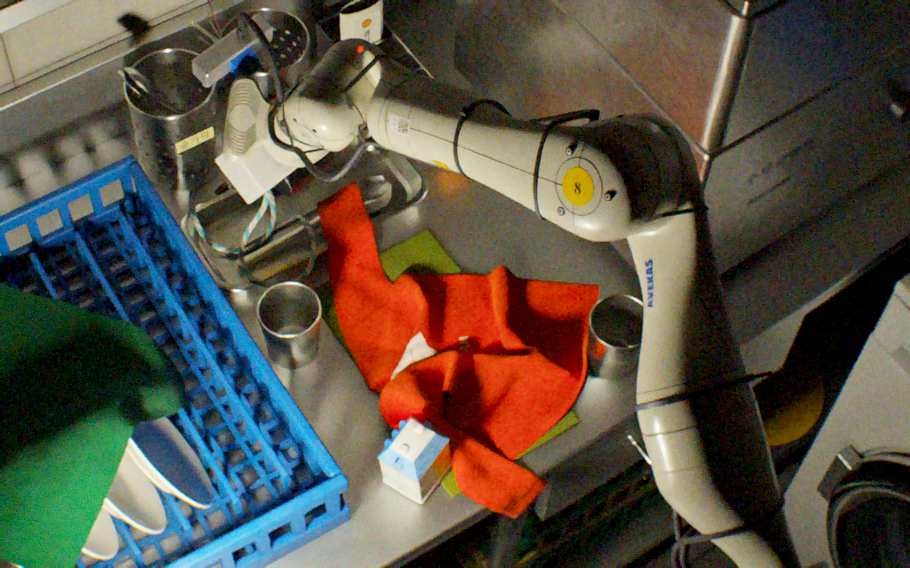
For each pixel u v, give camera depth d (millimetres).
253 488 1456
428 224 1700
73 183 1616
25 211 1590
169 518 1431
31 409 1449
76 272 1638
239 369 1553
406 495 1460
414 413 1514
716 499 991
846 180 1644
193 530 1437
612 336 1586
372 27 1788
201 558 1313
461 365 1540
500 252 1672
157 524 1386
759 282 1639
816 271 1647
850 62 1414
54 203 1608
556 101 1608
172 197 1728
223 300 1511
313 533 1415
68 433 1340
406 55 1798
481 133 1106
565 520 1937
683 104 1369
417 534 1434
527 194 1070
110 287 1553
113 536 1400
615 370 1531
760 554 996
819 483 1992
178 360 1575
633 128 1036
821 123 1477
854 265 1652
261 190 1427
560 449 1499
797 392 2291
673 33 1332
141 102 1731
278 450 1485
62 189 1610
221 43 1423
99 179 1625
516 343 1549
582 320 1603
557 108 1613
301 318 1588
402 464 1406
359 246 1655
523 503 1494
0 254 1670
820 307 2333
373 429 1518
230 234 1689
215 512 1451
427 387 1523
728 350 1019
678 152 1046
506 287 1610
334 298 1623
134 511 1392
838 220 1697
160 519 1403
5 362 1488
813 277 1642
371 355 1571
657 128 1050
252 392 1548
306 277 1650
